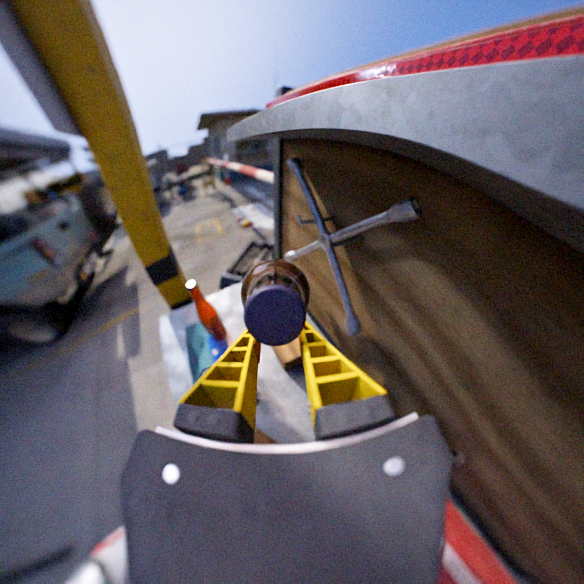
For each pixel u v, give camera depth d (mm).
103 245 1352
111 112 117
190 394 60
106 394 740
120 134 158
